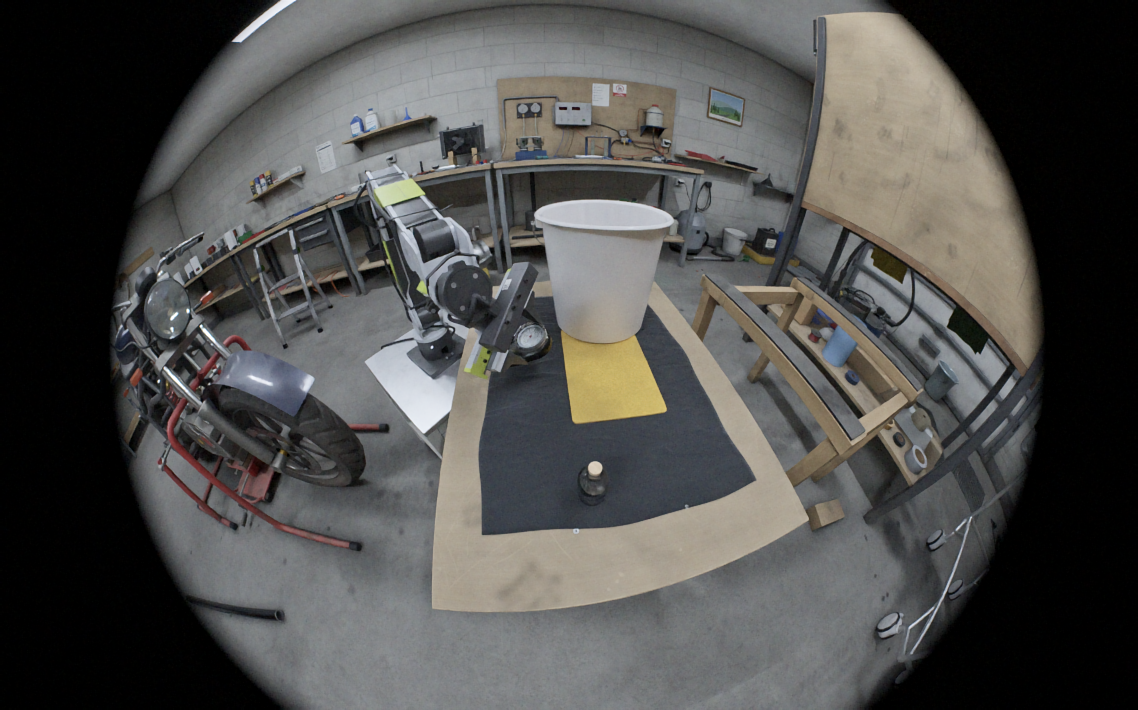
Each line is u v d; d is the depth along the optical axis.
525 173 2.096
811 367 0.470
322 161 1.471
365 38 0.834
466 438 0.409
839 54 0.325
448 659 0.393
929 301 1.069
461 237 0.304
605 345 0.582
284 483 0.695
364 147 1.553
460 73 1.366
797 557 0.583
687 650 0.430
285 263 1.952
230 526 0.401
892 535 0.488
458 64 1.304
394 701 0.222
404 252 0.302
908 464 0.486
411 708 0.221
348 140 1.332
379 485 0.804
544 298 0.739
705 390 0.489
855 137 0.495
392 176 0.350
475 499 0.332
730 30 1.068
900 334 1.428
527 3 0.994
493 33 1.167
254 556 0.391
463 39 1.150
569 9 1.089
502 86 1.514
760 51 1.244
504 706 0.299
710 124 1.902
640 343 0.594
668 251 2.604
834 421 0.369
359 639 0.356
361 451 0.665
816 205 0.818
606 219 0.615
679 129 1.942
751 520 0.295
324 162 1.487
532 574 0.260
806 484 0.788
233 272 1.677
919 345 1.219
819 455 0.409
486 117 1.688
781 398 1.142
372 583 0.524
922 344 1.185
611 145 1.980
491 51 1.284
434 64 1.247
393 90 1.296
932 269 0.371
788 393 1.164
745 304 0.661
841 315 0.669
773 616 0.450
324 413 0.538
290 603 0.337
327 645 0.286
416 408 0.527
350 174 1.667
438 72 1.309
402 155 1.723
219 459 0.608
